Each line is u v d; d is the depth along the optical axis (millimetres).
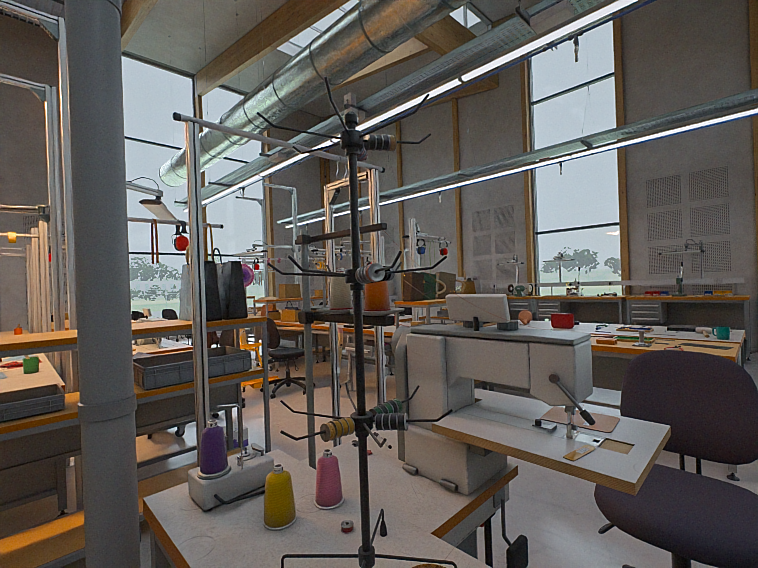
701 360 1344
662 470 1376
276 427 3479
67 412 1678
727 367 1287
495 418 1061
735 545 997
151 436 3327
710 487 1262
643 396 1435
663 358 1419
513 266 8731
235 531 750
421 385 1153
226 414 2866
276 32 7384
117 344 912
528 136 8356
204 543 718
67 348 1667
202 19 7818
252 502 850
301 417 3721
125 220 948
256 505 837
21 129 7972
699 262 6387
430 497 1021
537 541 1850
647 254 6899
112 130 918
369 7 3778
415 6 3516
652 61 6769
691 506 1166
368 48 4064
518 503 2168
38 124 8161
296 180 12633
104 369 893
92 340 886
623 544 1808
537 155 5863
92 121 889
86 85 886
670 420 1376
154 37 8637
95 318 887
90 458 886
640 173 6941
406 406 1190
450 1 3402
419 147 10571
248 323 2375
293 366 6116
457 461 1039
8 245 7794
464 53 3384
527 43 3141
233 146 6675
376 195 2151
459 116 9628
